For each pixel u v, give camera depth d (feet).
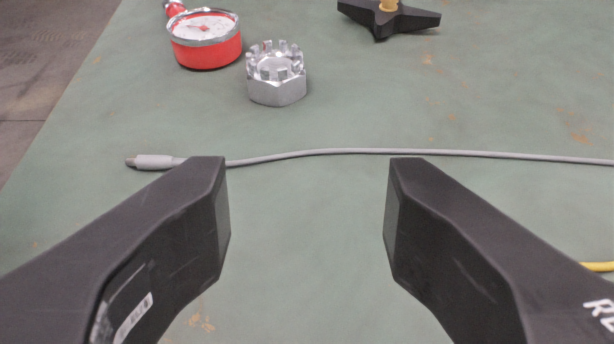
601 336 0.208
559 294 0.233
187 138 1.080
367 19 1.392
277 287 0.809
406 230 0.337
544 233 0.880
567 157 1.002
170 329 0.758
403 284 0.357
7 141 5.252
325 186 0.971
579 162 1.001
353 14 1.402
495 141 1.059
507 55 1.303
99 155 1.045
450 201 0.319
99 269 0.247
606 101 1.155
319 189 0.965
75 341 0.202
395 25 1.363
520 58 1.292
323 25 1.433
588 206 0.924
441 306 0.320
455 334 0.305
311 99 1.176
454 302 0.302
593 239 0.869
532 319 0.217
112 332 0.248
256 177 0.991
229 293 0.802
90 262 0.253
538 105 1.147
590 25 1.411
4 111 5.630
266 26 1.433
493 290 0.258
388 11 1.351
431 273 0.325
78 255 0.258
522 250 0.267
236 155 1.039
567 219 0.903
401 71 1.256
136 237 0.275
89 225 0.286
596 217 0.905
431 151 1.023
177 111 1.150
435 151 1.022
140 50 1.347
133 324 0.273
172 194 0.324
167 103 1.173
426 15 1.334
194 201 0.316
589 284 0.240
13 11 7.396
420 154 1.033
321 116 1.129
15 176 1.003
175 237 0.309
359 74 1.249
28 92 5.891
